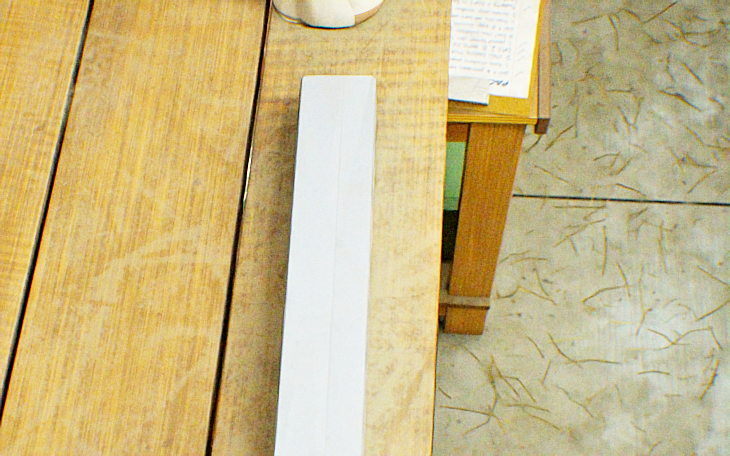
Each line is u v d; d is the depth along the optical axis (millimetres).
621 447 2326
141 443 677
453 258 2153
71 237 747
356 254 664
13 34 831
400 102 769
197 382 692
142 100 792
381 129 761
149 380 695
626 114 2685
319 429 617
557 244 2547
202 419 680
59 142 790
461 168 2159
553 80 2750
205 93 789
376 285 709
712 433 2320
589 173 2624
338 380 629
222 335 711
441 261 2337
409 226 725
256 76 793
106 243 743
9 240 751
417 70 780
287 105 778
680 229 2536
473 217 2001
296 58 795
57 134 787
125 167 768
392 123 762
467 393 2413
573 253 2536
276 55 798
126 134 780
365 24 802
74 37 824
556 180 2624
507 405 2390
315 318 647
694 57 2739
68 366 705
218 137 771
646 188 2591
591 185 2609
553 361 2425
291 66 792
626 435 2336
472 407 2397
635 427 2342
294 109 775
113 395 693
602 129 2674
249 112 778
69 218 754
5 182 772
